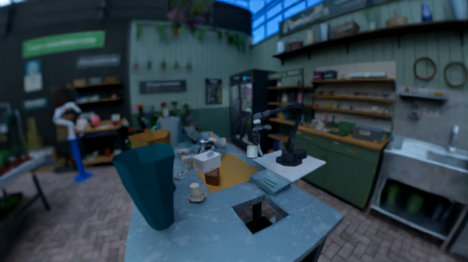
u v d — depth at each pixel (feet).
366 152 4.759
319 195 6.517
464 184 1.855
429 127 3.754
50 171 5.591
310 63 8.581
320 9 7.044
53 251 1.733
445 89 3.070
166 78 10.733
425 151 3.599
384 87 5.216
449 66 2.804
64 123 5.079
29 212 2.251
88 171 6.993
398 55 4.437
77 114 7.170
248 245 1.356
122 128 9.217
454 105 2.850
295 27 8.919
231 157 3.813
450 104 2.977
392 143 4.679
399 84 4.651
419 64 3.784
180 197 2.102
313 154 6.975
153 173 1.201
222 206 1.986
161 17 9.561
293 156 3.490
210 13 11.673
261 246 1.344
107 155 8.168
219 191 2.349
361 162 4.945
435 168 2.645
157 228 1.386
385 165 4.054
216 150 3.785
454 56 2.558
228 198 2.177
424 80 3.659
